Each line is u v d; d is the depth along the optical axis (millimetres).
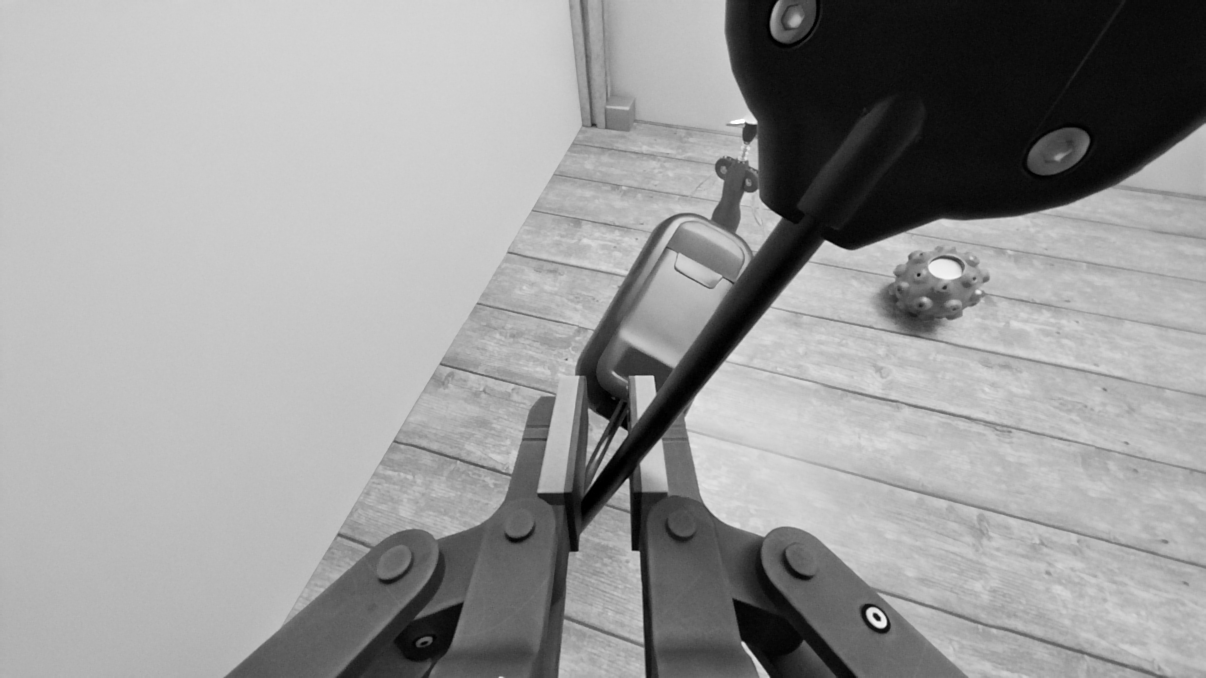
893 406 355
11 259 133
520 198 473
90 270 151
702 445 339
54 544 158
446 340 390
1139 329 393
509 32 377
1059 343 386
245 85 185
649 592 57
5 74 124
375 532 307
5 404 139
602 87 555
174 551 200
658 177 541
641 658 262
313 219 232
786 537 62
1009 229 473
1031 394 358
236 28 177
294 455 255
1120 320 400
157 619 200
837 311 413
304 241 229
